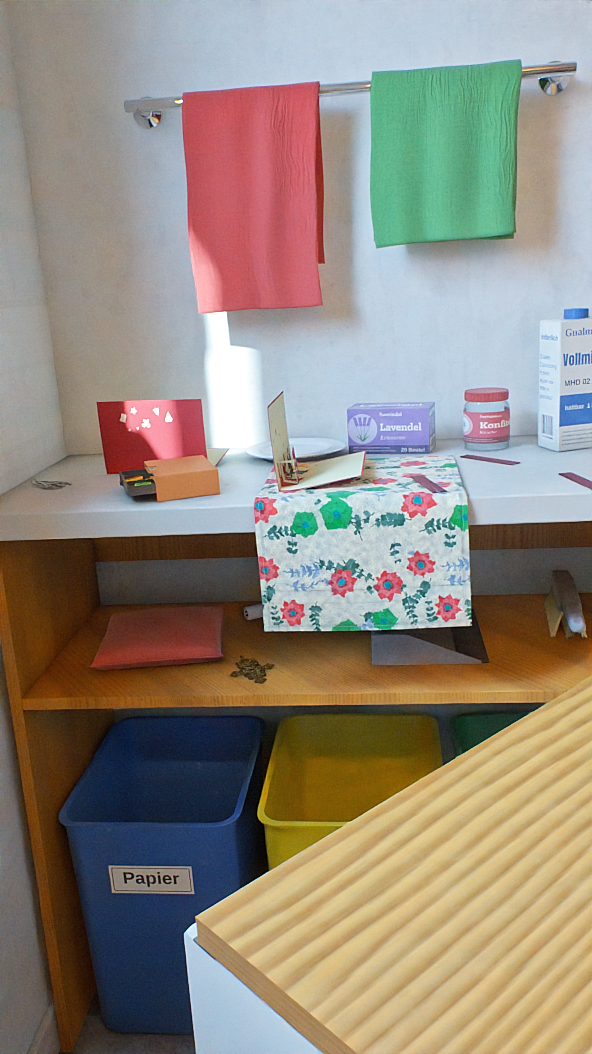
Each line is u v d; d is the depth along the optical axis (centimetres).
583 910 56.6
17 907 133.8
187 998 144.1
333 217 145.6
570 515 112.8
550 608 146.0
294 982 52.3
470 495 113.9
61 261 151.4
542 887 58.9
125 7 140.2
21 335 142.2
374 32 138.1
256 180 137.7
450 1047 47.4
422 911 57.3
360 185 144.0
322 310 149.7
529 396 150.5
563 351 132.6
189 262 149.5
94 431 158.7
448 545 114.2
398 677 128.0
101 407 137.4
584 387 134.9
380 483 121.6
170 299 151.4
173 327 152.6
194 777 169.1
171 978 143.2
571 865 60.8
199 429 134.9
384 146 134.2
